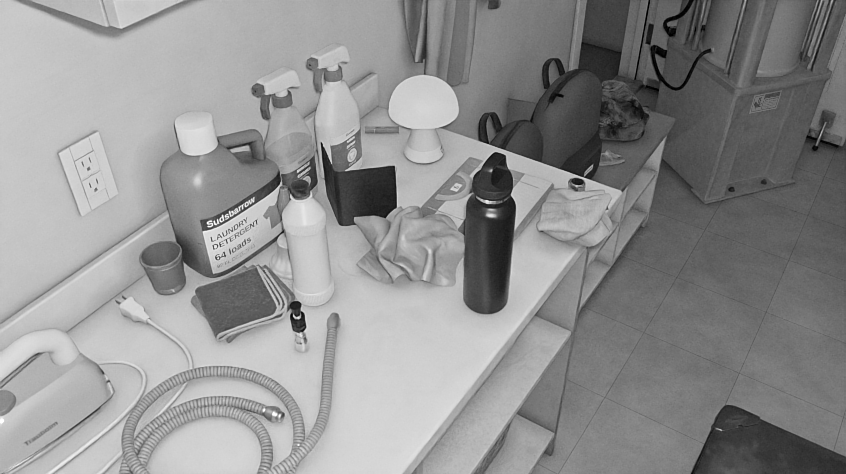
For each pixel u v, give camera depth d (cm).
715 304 247.5
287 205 112.1
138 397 107.1
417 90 142.7
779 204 288.6
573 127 196.8
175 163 116.4
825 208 286.6
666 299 249.5
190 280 126.6
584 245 131.9
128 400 107.4
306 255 114.4
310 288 118.9
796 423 210.9
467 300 119.6
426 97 142.0
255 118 139.5
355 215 136.3
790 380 222.8
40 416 98.5
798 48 263.1
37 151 103.8
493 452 186.6
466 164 148.8
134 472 95.0
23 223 105.9
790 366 226.9
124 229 122.3
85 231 115.8
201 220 118.6
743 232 275.8
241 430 103.5
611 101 239.1
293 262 116.5
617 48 387.6
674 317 243.2
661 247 269.6
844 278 256.6
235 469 98.7
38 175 105.3
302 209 110.3
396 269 122.6
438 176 149.1
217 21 123.2
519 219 135.6
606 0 376.5
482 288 115.9
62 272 114.8
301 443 100.2
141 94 115.5
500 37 213.0
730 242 271.5
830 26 255.5
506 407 156.3
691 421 212.0
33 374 101.2
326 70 136.3
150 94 117.0
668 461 202.1
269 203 128.2
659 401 217.6
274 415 103.2
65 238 113.0
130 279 124.9
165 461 99.6
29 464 99.1
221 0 122.2
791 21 252.3
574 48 261.4
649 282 255.8
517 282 125.8
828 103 310.0
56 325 115.1
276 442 102.0
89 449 101.0
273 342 115.9
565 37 254.5
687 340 235.5
